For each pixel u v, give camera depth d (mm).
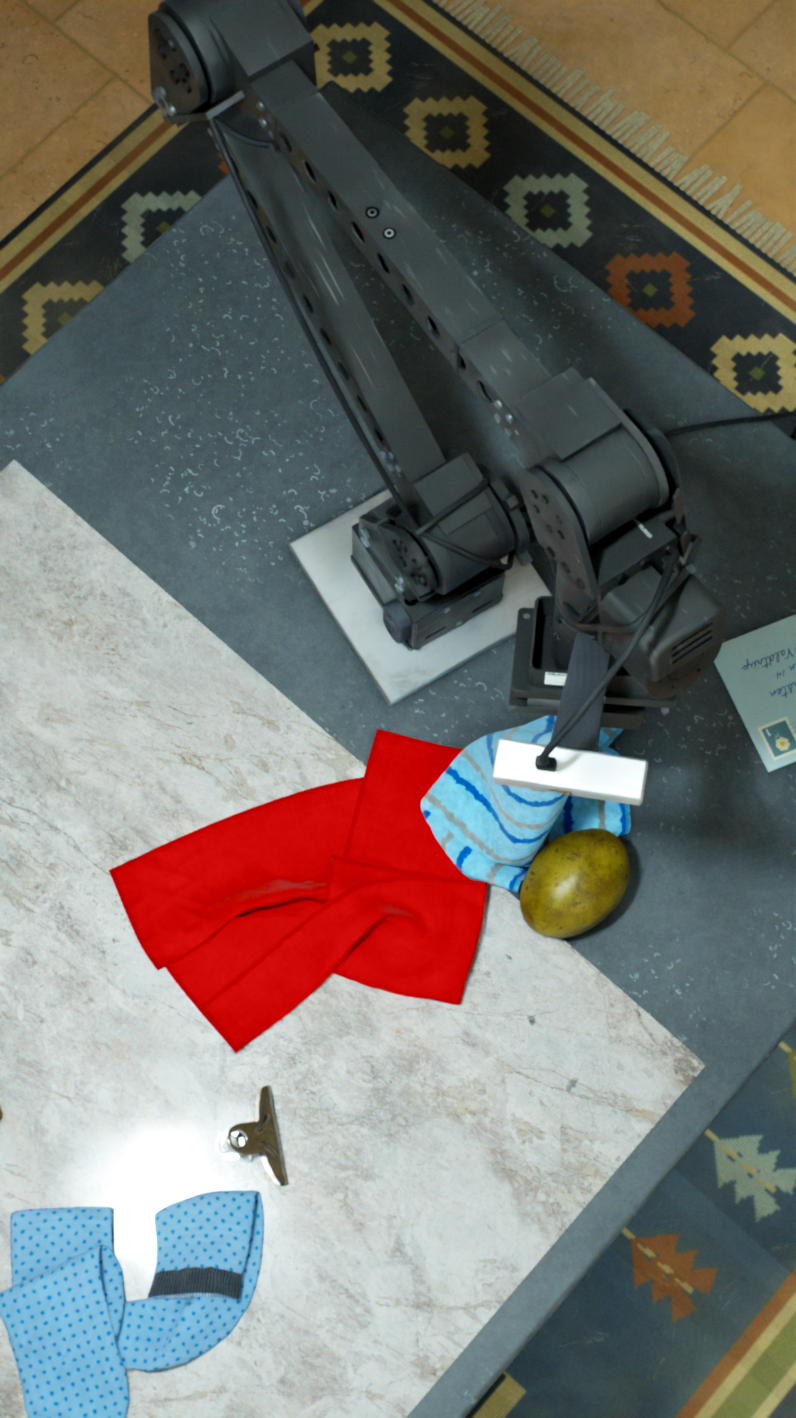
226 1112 1443
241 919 1467
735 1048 1461
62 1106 1443
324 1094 1447
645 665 1107
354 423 1303
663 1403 2113
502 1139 1438
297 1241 1414
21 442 1611
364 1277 1407
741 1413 2110
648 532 1116
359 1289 1404
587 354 1640
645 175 2589
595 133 2609
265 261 1665
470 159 2595
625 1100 1448
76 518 1589
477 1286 1406
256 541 1585
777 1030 1465
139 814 1513
